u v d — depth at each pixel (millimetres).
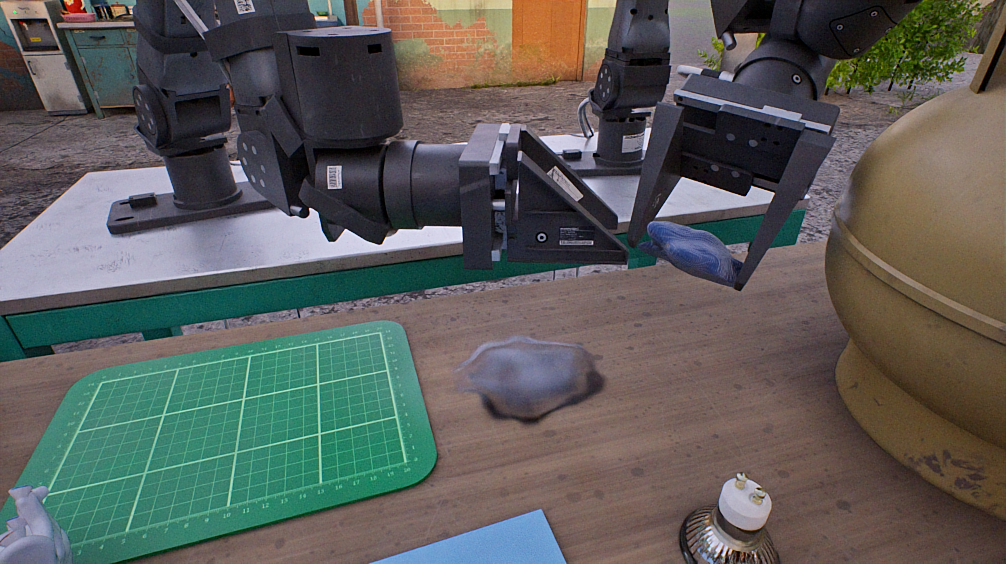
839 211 347
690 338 441
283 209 380
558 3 5957
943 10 5418
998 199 239
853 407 366
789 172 327
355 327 447
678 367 409
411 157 338
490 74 6060
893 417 333
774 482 318
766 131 335
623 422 359
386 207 342
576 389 387
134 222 536
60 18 4624
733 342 437
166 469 321
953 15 5331
